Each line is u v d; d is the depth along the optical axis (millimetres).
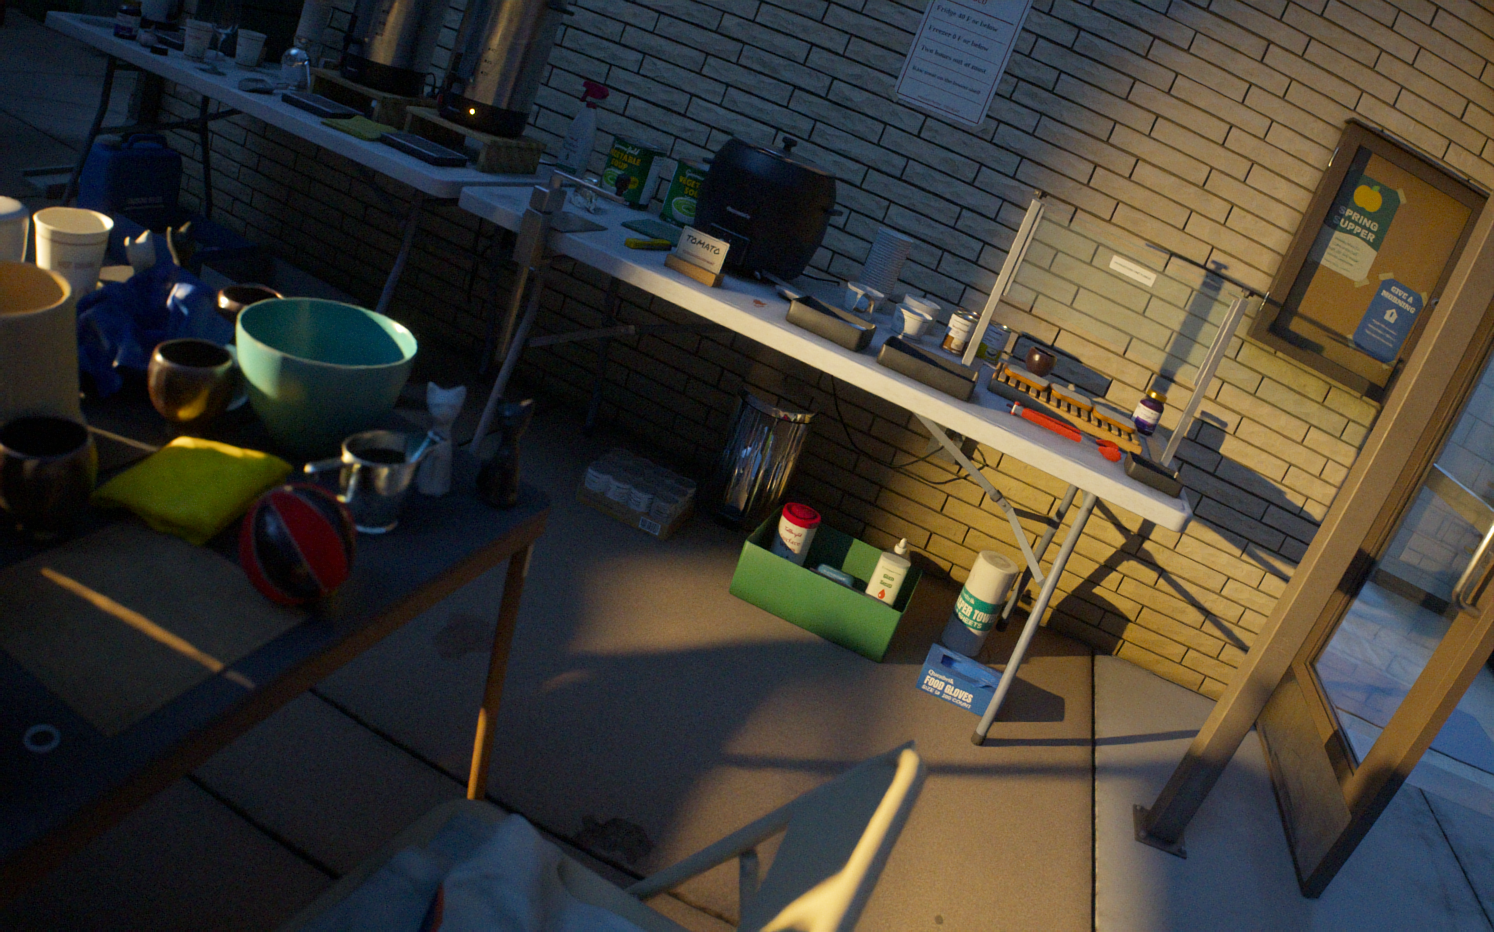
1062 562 2109
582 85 2368
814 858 664
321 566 569
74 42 4184
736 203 2052
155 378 629
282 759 1175
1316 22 2337
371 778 1245
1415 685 2030
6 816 325
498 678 970
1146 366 2667
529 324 2061
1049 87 2462
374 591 656
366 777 1241
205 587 553
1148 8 2383
